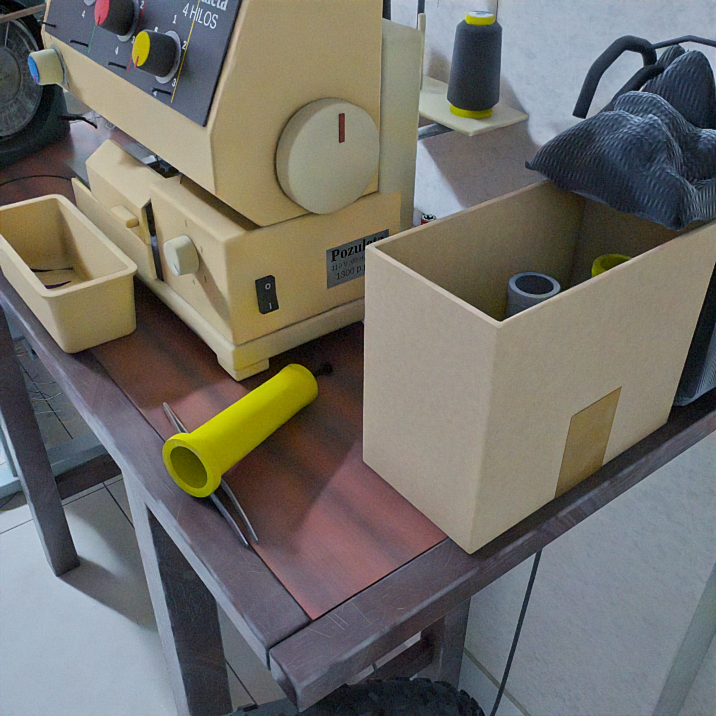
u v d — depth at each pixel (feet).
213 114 1.608
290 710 1.592
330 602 1.487
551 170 1.665
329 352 2.128
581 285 1.363
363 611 1.470
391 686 1.840
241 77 1.594
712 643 2.861
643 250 1.766
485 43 2.075
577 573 2.918
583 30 2.087
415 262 1.570
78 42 1.992
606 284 1.405
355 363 2.089
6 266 2.303
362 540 1.607
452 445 1.484
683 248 1.526
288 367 1.900
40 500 4.246
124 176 2.151
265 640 1.420
